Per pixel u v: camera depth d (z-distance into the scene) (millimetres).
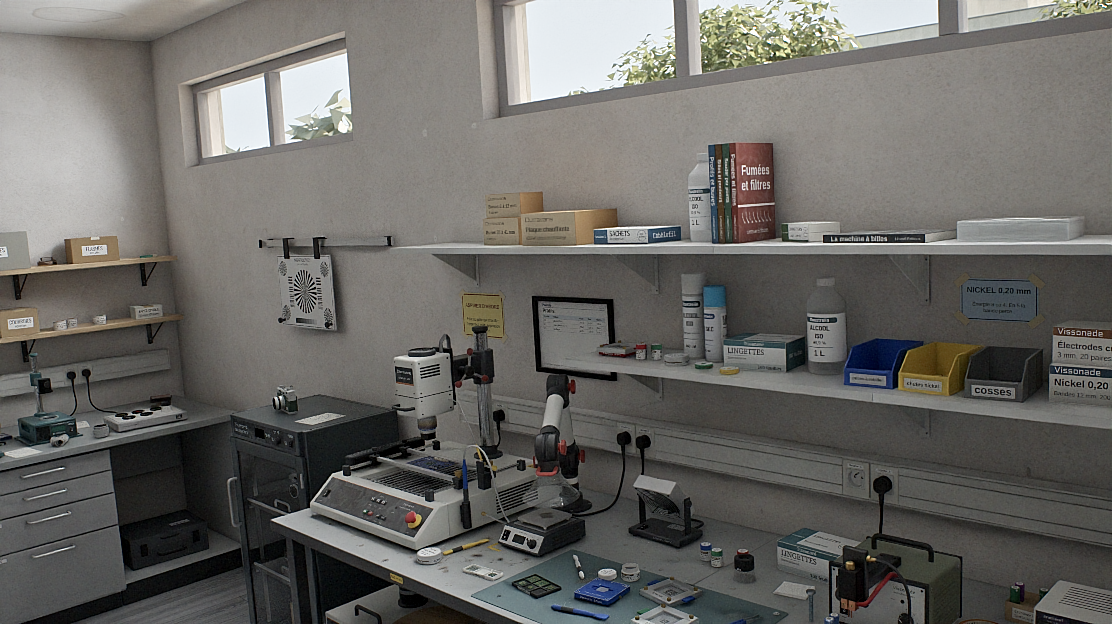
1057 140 1785
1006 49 1830
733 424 2414
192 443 4683
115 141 4552
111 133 4536
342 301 3658
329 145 3588
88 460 3843
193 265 4585
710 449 2414
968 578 2013
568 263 2761
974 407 1708
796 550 2087
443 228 3156
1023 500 1867
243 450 3417
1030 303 1857
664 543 2335
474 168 3006
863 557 1667
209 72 4221
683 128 2409
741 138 2290
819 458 2190
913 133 1986
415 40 3139
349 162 3505
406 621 2463
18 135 4231
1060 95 1771
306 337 3890
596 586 2057
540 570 2203
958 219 1941
